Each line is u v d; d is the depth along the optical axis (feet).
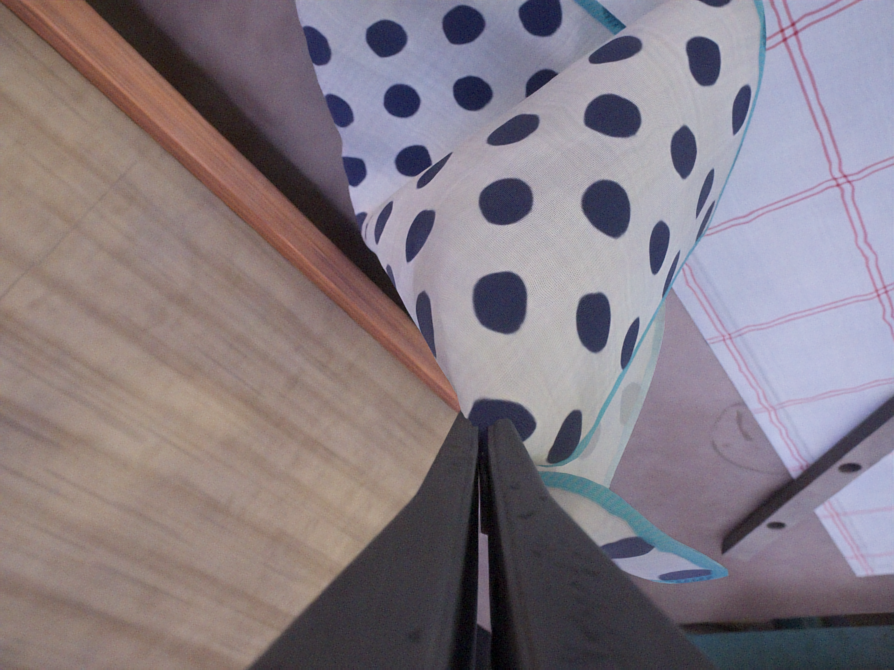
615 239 0.391
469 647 0.266
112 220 0.642
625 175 0.404
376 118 0.652
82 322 0.635
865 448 0.913
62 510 0.643
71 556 0.653
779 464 1.030
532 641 0.181
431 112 0.649
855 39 0.543
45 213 0.607
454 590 0.204
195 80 0.673
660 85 0.435
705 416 0.966
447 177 0.434
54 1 0.556
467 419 0.325
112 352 0.655
